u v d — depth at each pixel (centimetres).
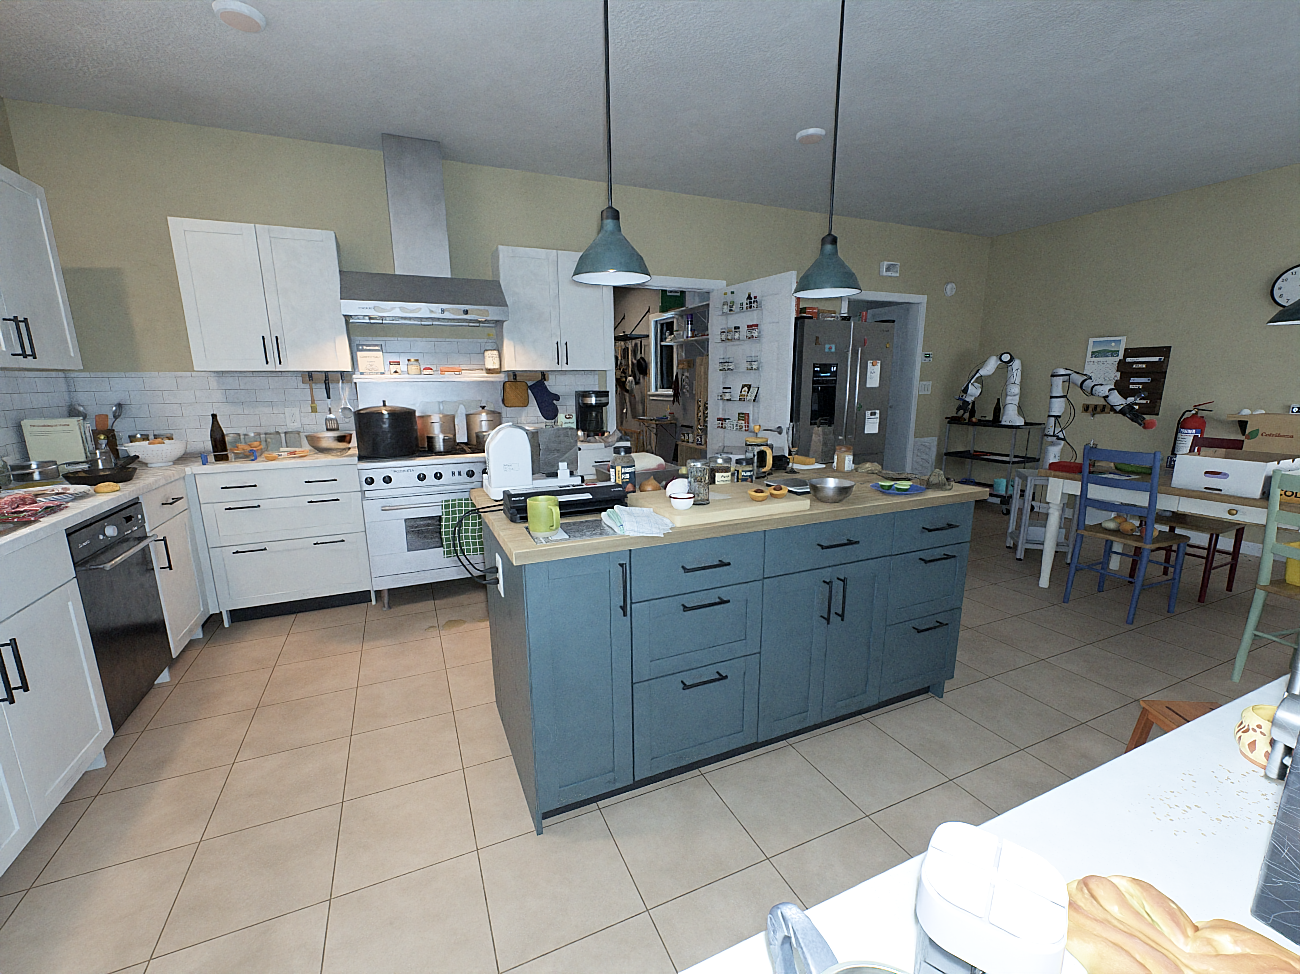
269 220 326.6
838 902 45.0
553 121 305.4
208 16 215.3
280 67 250.6
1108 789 57.0
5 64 246.3
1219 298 417.5
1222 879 46.8
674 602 164.1
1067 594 327.8
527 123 307.5
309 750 203.7
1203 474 275.3
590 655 156.8
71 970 128.0
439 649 279.4
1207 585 324.9
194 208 312.0
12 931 137.3
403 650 278.7
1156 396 456.8
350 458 311.0
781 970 35.0
